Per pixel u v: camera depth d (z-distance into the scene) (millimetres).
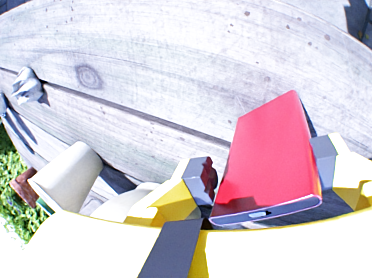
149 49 121
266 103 117
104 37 124
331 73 88
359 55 72
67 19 120
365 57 70
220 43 104
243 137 107
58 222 65
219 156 161
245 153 93
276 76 104
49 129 253
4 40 164
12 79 216
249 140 100
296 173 60
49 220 68
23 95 175
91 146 228
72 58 147
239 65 109
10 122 355
